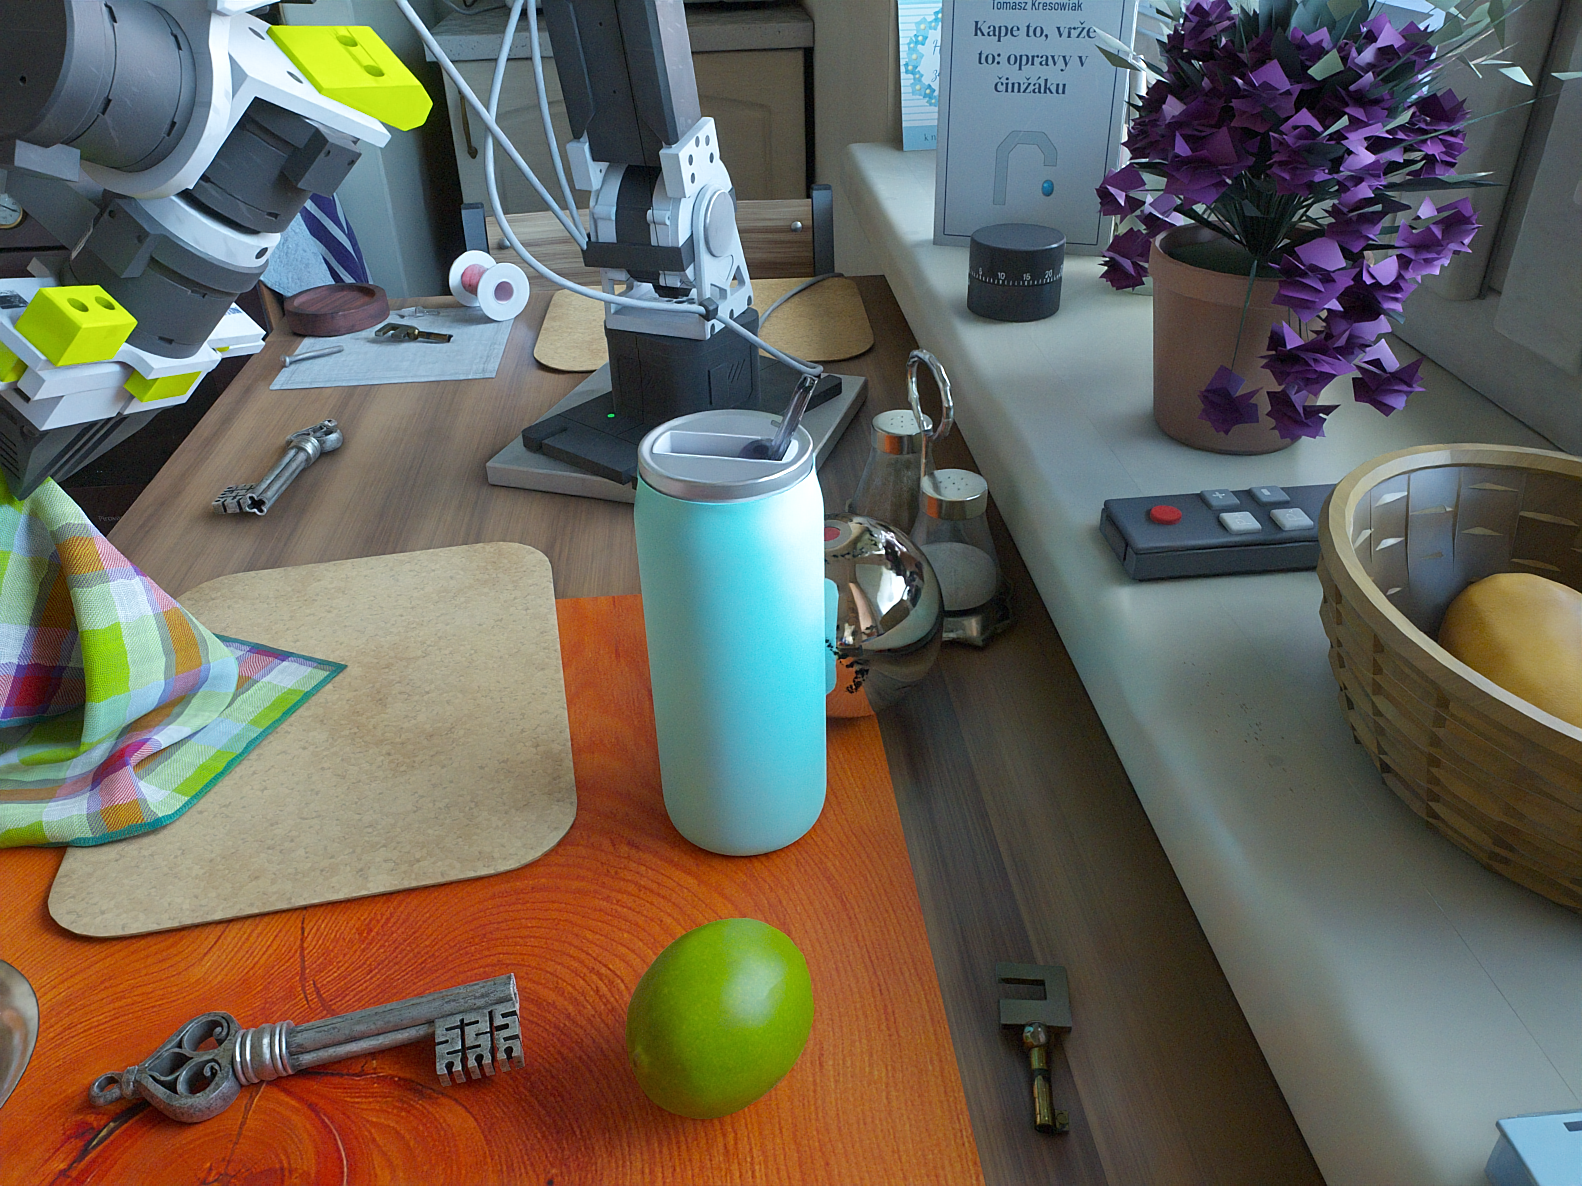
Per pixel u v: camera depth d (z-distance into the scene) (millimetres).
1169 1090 420
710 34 1988
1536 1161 279
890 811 541
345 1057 429
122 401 504
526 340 1065
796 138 2100
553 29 687
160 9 407
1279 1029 370
